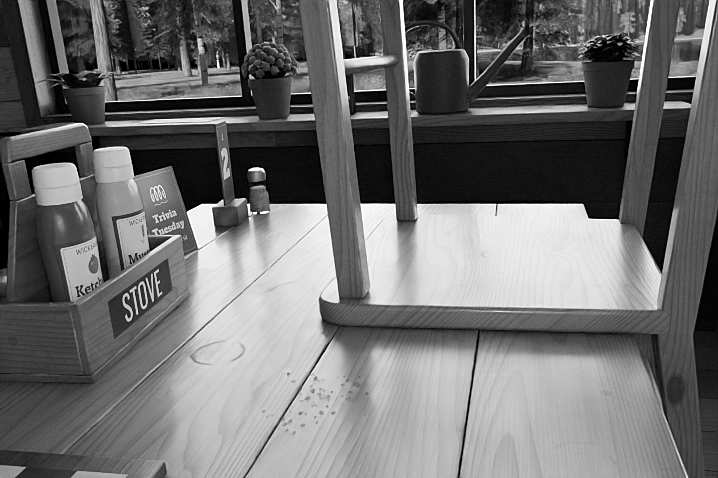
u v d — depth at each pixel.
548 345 0.659
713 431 1.745
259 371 0.640
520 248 0.882
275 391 0.600
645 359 1.011
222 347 0.698
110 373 0.655
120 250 0.751
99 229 0.781
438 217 1.066
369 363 0.643
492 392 0.577
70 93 2.423
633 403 0.547
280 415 0.560
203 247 1.076
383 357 0.654
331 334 0.715
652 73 0.897
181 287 0.834
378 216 1.208
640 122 0.920
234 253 1.032
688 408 0.682
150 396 0.604
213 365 0.658
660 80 0.898
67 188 0.634
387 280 0.790
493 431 0.519
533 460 0.480
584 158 2.242
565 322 0.677
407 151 1.023
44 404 0.602
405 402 0.569
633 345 0.649
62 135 0.707
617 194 2.252
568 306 0.681
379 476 0.472
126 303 0.697
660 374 0.688
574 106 2.117
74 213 0.642
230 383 0.620
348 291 0.737
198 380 0.629
